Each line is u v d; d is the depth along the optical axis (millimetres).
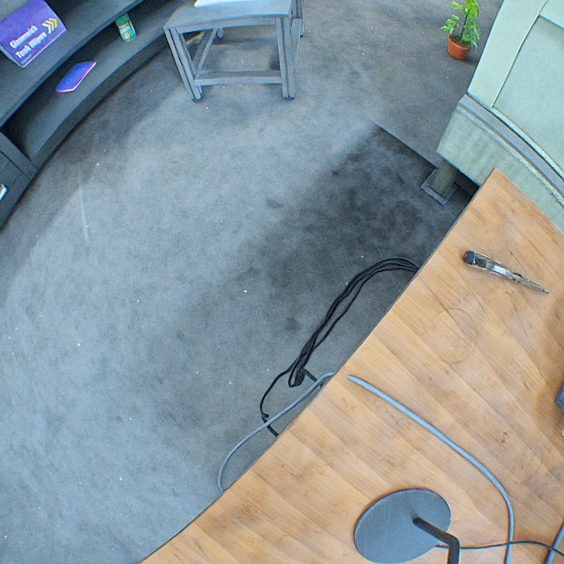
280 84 1424
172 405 1163
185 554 393
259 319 1218
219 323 1218
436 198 1287
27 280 1273
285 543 400
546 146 763
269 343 1201
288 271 1250
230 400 1164
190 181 1333
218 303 1233
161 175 1344
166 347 1205
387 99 1397
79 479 1091
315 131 1365
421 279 471
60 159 1396
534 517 382
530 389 434
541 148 786
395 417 435
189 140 1374
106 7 1017
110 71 1263
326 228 1279
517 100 723
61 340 1215
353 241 1267
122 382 1181
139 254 1278
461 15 1580
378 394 434
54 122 1219
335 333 1203
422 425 427
